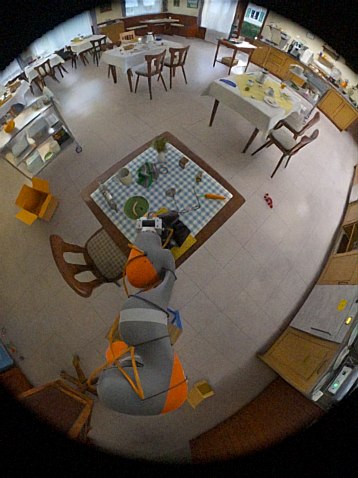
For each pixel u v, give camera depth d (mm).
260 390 1279
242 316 1530
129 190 983
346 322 778
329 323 944
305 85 2772
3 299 1321
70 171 1818
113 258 1137
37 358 1191
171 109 2178
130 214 937
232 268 1651
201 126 2109
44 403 474
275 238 1762
